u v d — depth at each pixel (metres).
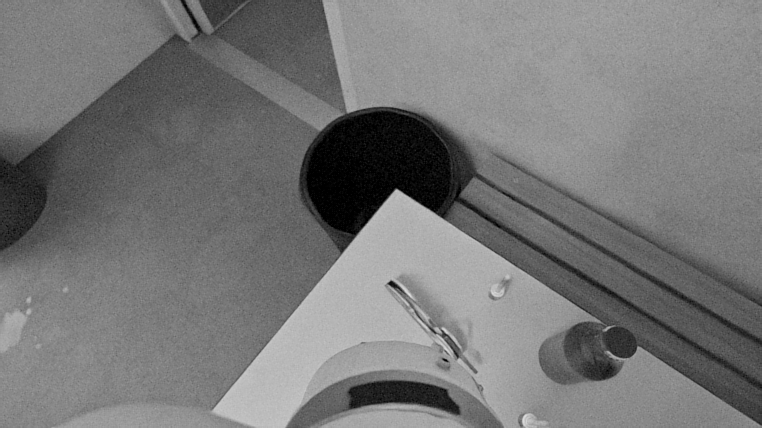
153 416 0.076
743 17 0.478
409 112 0.991
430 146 1.018
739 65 0.518
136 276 1.374
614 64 0.624
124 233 1.443
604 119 0.713
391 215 0.581
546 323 0.506
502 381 0.484
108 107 1.685
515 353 0.495
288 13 1.825
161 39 1.790
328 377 0.159
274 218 1.421
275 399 0.496
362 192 1.293
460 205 0.906
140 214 1.469
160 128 1.620
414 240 0.563
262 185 1.478
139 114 1.657
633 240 0.844
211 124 1.608
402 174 1.221
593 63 0.645
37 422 1.213
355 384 0.122
